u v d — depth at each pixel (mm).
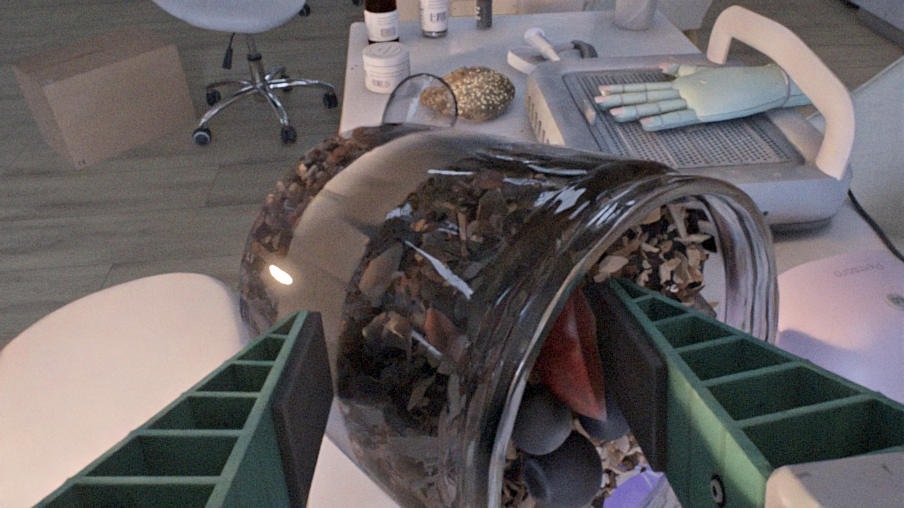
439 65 918
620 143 623
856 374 420
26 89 2154
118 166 2188
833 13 3250
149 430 80
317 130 2358
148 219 1941
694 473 80
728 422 70
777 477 58
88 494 71
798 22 3152
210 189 2064
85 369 831
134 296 931
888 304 436
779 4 3363
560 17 1065
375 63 823
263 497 79
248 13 2039
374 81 841
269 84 2356
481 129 768
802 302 454
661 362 87
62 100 2043
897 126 985
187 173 2143
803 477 56
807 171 570
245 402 87
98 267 1768
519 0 1409
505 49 960
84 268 1766
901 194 1033
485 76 790
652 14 1004
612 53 942
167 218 1944
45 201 2030
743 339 89
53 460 722
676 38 985
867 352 418
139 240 1861
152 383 809
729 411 80
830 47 2899
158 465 81
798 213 573
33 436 751
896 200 1037
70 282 1721
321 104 2523
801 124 638
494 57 937
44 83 2002
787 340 457
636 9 990
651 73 748
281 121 2210
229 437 78
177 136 2345
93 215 1964
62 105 2050
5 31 3275
